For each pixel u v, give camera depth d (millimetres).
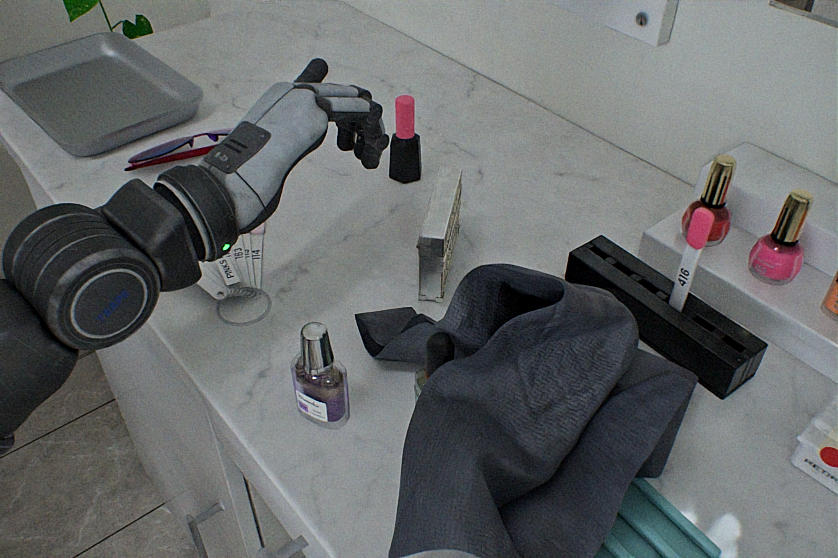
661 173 734
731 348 515
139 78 876
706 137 687
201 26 988
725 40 632
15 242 443
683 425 509
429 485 402
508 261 635
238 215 490
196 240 477
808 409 519
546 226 671
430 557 438
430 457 419
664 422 414
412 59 917
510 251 645
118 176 729
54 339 433
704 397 527
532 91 837
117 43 915
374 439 500
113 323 447
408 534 390
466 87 864
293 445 496
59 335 429
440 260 568
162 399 844
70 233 437
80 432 1582
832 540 446
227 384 535
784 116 620
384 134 564
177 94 840
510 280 472
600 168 740
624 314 469
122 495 1471
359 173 733
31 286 429
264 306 594
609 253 590
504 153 760
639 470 447
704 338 522
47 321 423
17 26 1221
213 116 815
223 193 482
